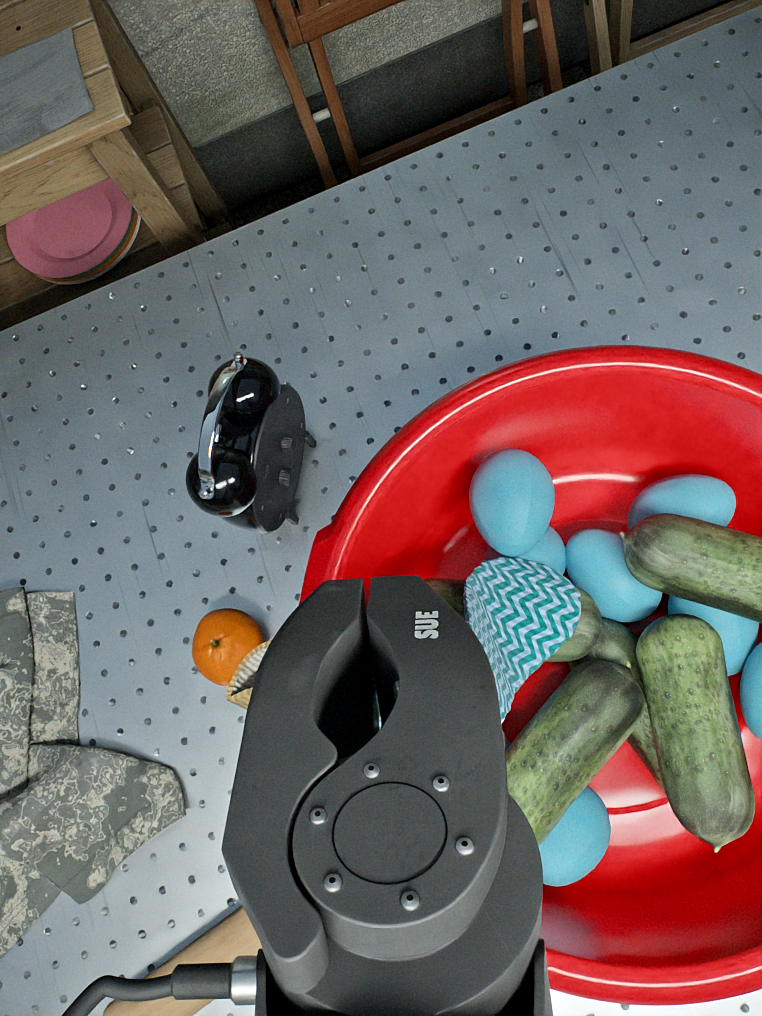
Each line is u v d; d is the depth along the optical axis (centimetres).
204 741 67.5
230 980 20.4
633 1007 58.2
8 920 66.7
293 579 69.3
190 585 70.7
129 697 69.4
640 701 54.8
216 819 66.0
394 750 19.7
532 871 18.3
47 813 64.5
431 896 16.7
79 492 74.4
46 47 97.4
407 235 74.5
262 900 17.0
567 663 63.8
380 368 72.1
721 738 51.7
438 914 16.4
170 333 76.4
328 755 19.8
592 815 56.1
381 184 76.1
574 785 53.7
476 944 17.2
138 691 69.8
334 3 124.8
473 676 21.4
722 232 69.7
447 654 22.3
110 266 129.8
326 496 70.4
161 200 110.8
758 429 54.8
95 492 74.1
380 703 26.2
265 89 156.1
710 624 55.8
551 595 55.9
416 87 168.4
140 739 68.4
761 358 66.8
